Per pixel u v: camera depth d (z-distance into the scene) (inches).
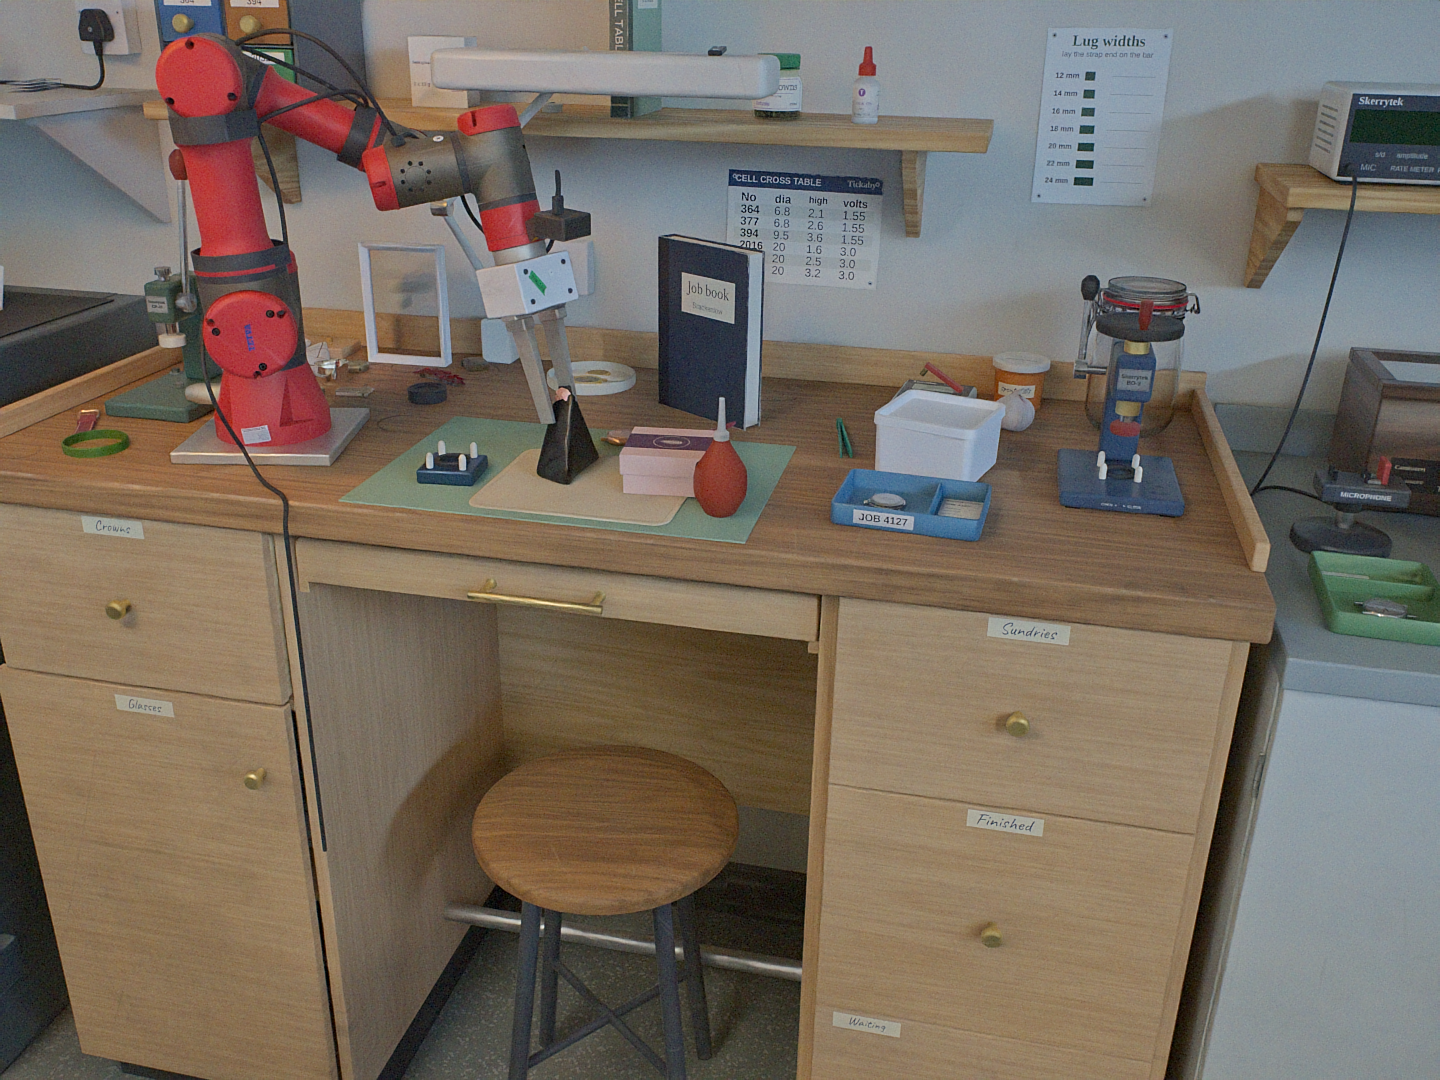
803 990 57.68
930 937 54.09
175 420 61.71
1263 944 50.63
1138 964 52.28
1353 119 53.73
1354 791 47.38
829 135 58.91
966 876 52.56
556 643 79.50
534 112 59.33
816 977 57.26
